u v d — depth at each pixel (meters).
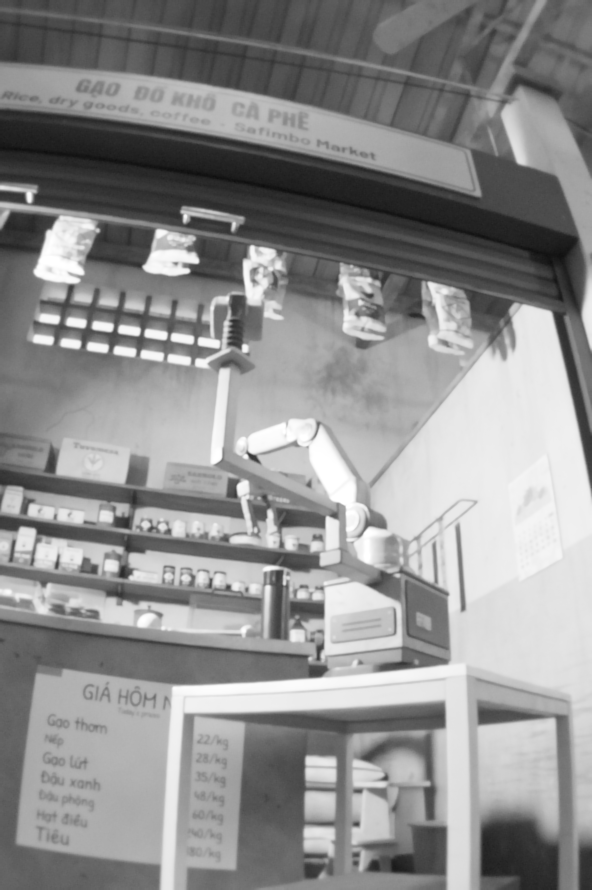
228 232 1.838
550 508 2.184
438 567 3.012
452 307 2.539
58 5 3.404
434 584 1.184
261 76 3.903
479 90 2.569
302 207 1.993
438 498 3.134
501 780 2.135
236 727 1.334
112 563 3.525
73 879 1.091
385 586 1.106
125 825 1.176
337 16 3.605
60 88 1.828
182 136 1.846
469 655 2.573
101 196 1.821
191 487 3.851
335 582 1.169
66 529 3.605
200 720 1.324
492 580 2.506
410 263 1.987
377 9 3.571
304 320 5.006
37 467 3.667
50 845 1.114
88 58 3.715
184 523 3.758
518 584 2.314
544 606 2.125
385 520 1.313
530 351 2.471
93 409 4.217
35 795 1.158
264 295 2.343
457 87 3.939
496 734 2.245
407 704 0.824
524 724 2.086
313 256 1.904
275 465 4.347
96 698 1.292
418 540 3.042
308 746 3.523
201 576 3.626
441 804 2.518
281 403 4.592
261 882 1.178
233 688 0.997
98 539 3.724
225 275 4.893
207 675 1.376
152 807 1.209
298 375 4.743
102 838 1.150
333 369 4.846
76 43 3.614
